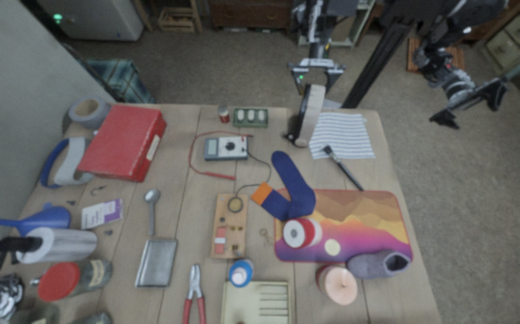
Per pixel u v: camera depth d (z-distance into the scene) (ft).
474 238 4.455
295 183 1.929
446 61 2.030
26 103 1.816
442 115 1.864
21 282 1.547
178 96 6.198
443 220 4.622
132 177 1.747
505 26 7.287
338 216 1.803
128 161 1.757
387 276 1.465
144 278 1.563
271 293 1.532
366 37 7.697
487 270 4.174
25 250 1.235
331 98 6.260
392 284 1.579
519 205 4.810
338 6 1.320
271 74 6.700
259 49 7.275
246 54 7.139
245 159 2.025
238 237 1.663
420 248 4.345
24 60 1.792
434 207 4.756
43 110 1.958
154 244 1.674
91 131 2.180
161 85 6.396
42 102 1.948
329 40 1.663
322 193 1.898
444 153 5.428
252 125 2.187
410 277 1.603
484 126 5.862
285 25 7.311
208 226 1.754
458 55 7.116
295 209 1.779
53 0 6.080
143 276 1.569
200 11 8.032
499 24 7.225
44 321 1.342
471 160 5.344
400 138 5.626
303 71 1.766
